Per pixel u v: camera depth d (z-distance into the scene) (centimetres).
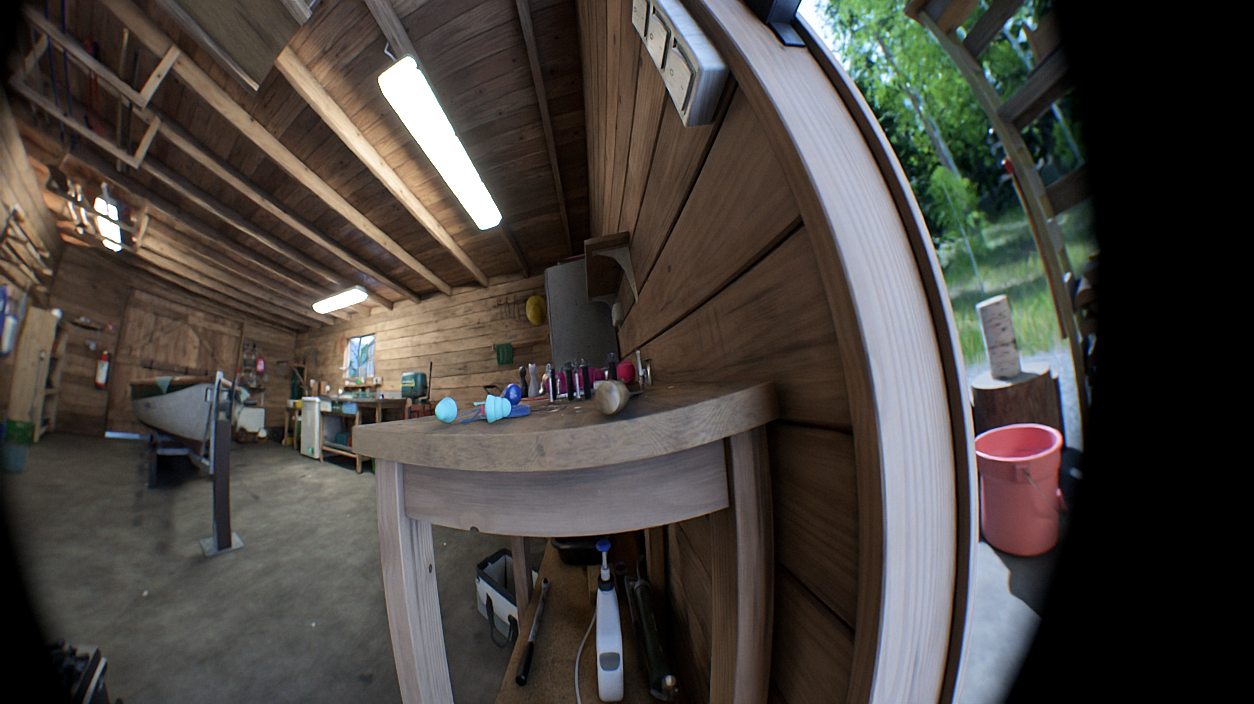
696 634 31.2
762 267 19.2
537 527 22.7
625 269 83.6
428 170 172.3
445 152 128.3
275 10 42.5
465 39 102.5
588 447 20.5
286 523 116.7
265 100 89.0
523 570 63.9
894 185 8.3
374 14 74.0
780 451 16.8
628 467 22.1
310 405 309.8
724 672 13.6
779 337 17.4
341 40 84.5
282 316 344.8
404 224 221.0
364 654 52.1
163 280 168.7
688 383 36.4
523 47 110.2
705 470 19.9
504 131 154.7
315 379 399.3
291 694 26.7
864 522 6.5
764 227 18.2
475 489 25.3
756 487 17.0
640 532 101.7
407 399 331.6
